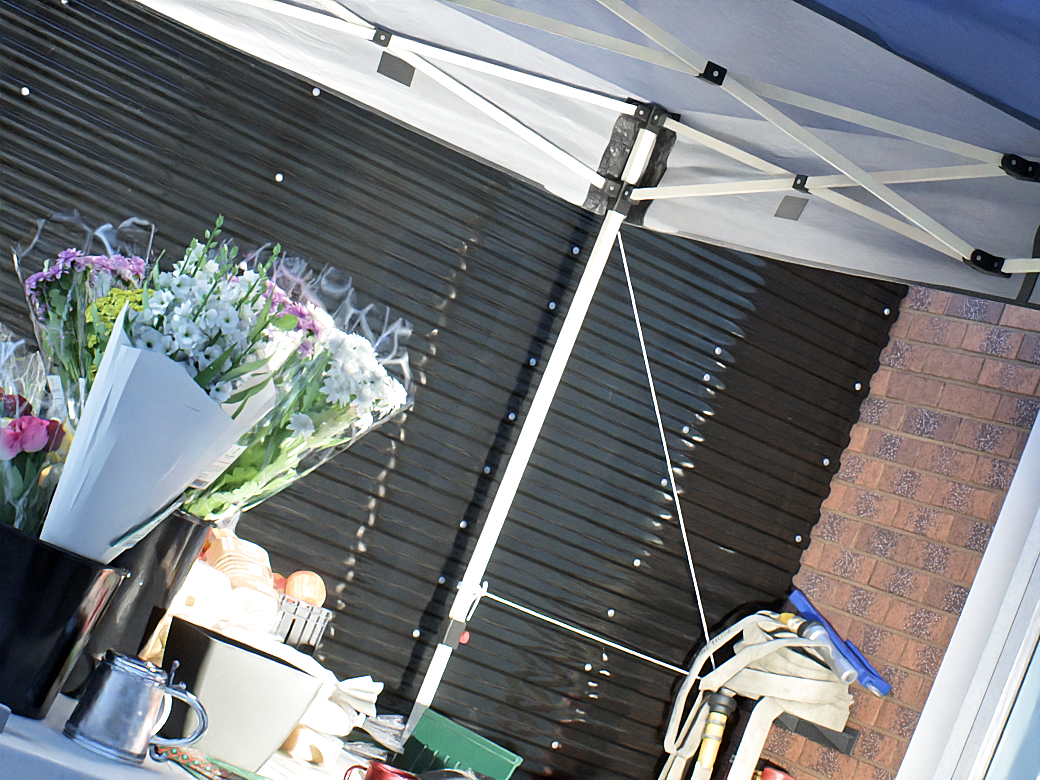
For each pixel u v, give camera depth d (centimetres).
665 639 728.7
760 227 578.5
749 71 564.7
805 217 563.8
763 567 691.5
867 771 633.5
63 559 313.1
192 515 358.8
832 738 641.4
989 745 615.7
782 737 666.7
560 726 658.1
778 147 584.8
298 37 589.6
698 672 648.7
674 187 604.5
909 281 521.5
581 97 618.4
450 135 609.9
